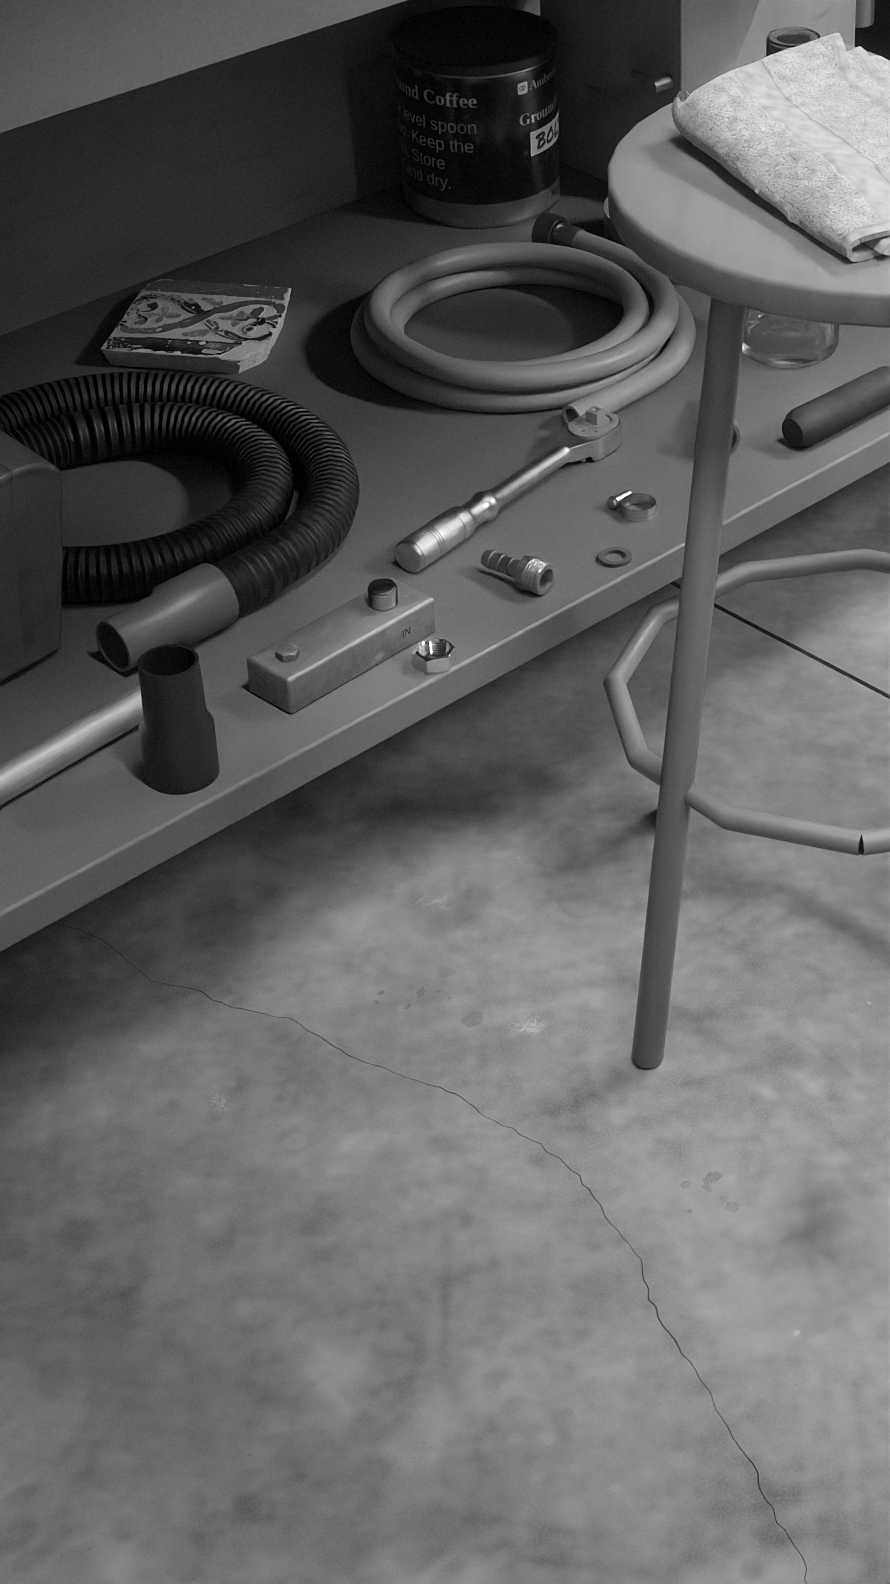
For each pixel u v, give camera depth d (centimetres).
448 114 250.4
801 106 168.2
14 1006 192.5
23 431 213.5
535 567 202.0
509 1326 169.0
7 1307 169.1
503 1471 159.6
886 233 157.1
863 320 155.8
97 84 149.0
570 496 215.4
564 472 218.6
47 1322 168.2
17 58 144.5
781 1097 186.8
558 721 223.5
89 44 147.6
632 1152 182.0
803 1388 165.5
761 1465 160.5
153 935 199.4
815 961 199.0
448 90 249.1
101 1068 187.4
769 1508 157.9
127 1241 174.0
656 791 215.8
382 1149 181.6
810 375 233.6
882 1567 154.7
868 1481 159.7
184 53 152.6
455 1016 192.9
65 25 146.0
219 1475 158.8
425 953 198.5
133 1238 174.3
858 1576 154.1
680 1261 173.9
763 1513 157.6
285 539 201.0
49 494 186.5
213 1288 170.9
